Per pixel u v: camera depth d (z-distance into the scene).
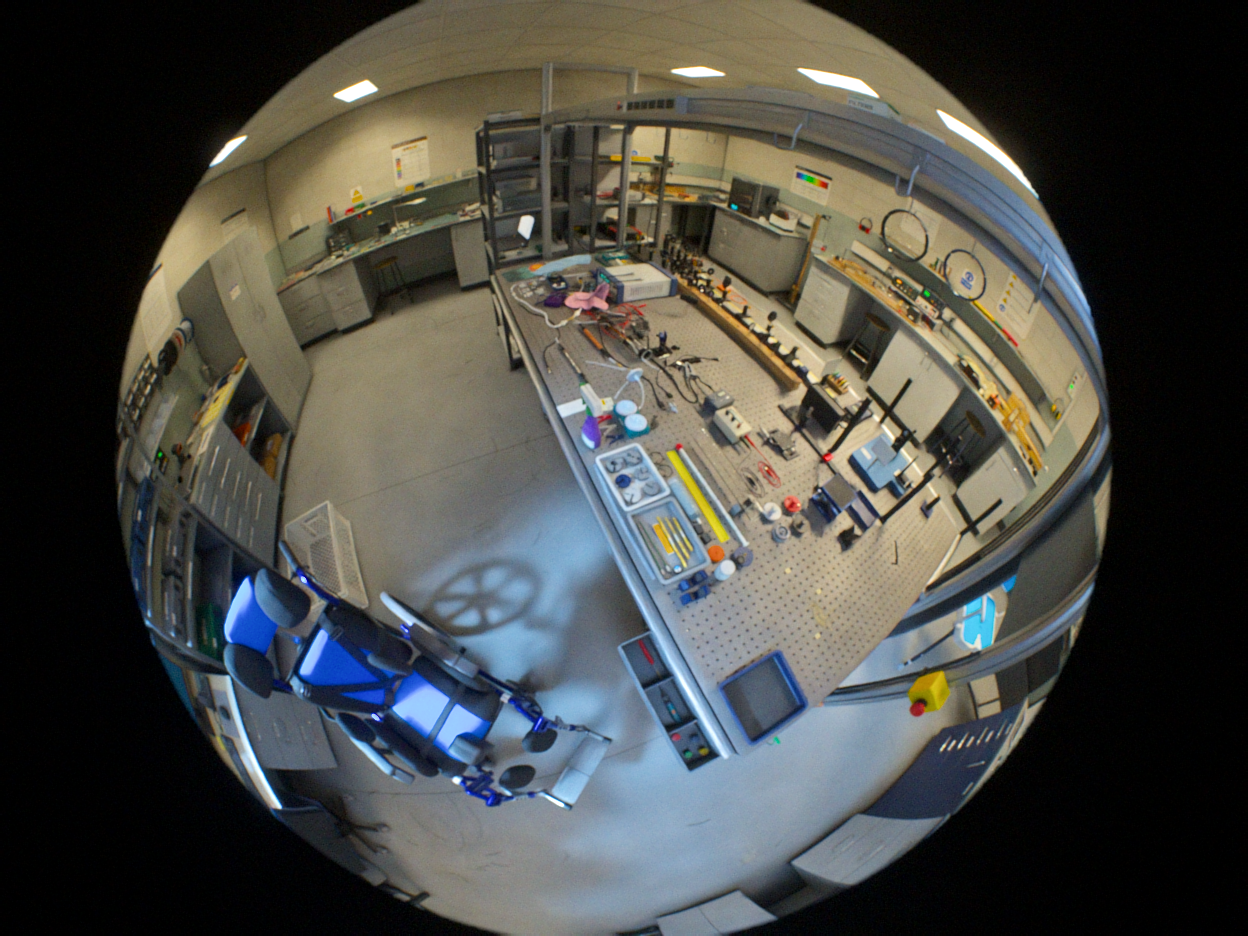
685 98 0.449
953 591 0.635
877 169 0.478
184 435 0.852
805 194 2.875
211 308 0.892
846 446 1.080
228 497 1.041
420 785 0.866
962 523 1.865
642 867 0.667
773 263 3.307
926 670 0.379
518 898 0.412
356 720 0.558
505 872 0.569
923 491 0.971
